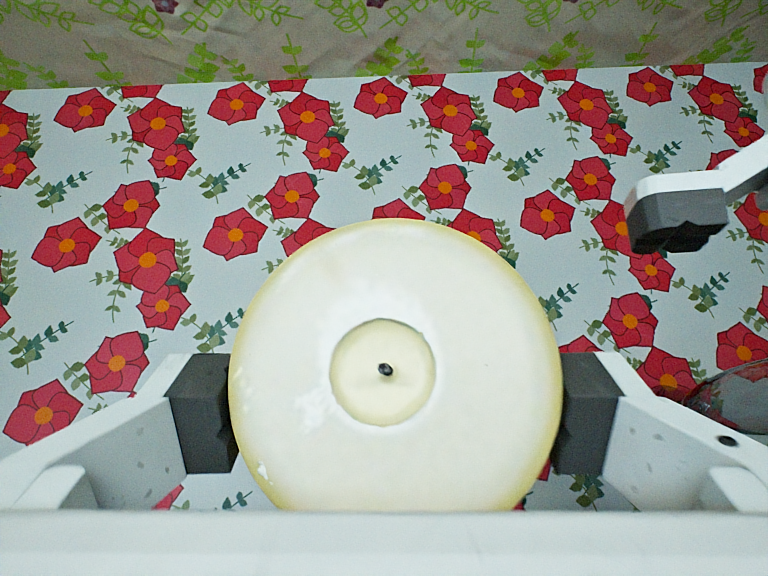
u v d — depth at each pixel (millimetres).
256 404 83
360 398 83
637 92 691
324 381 82
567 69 700
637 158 652
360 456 79
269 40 604
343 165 625
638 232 122
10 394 508
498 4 587
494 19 607
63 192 592
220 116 641
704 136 670
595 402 82
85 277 556
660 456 76
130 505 80
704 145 665
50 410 504
